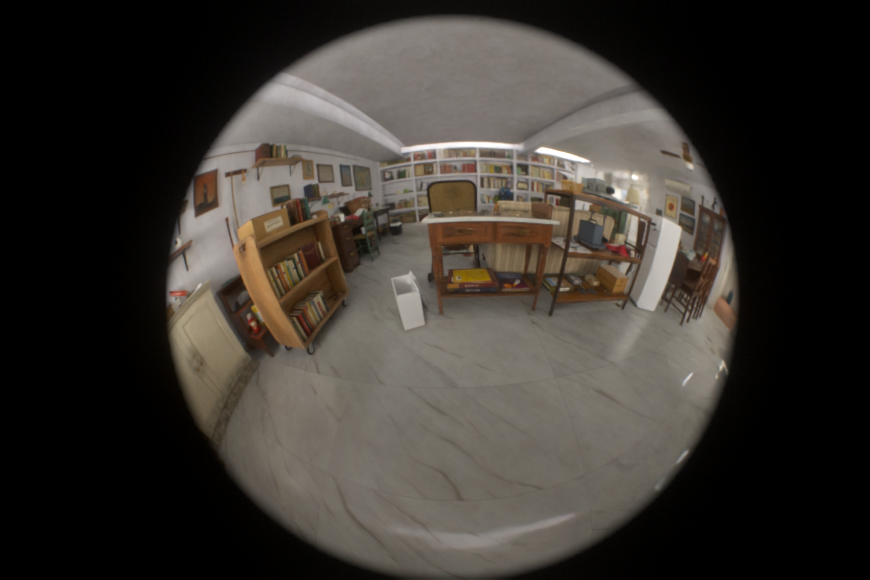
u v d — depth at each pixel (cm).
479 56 50.3
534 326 127.3
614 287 125.9
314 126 103.8
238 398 55.1
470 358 107.6
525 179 449.2
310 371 95.1
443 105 159.1
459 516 33.6
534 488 40.3
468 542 21.3
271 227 70.2
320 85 45.9
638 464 25.9
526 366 98.4
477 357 107.9
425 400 84.5
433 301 163.3
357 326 137.1
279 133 73.7
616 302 142.0
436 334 127.3
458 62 61.6
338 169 243.9
